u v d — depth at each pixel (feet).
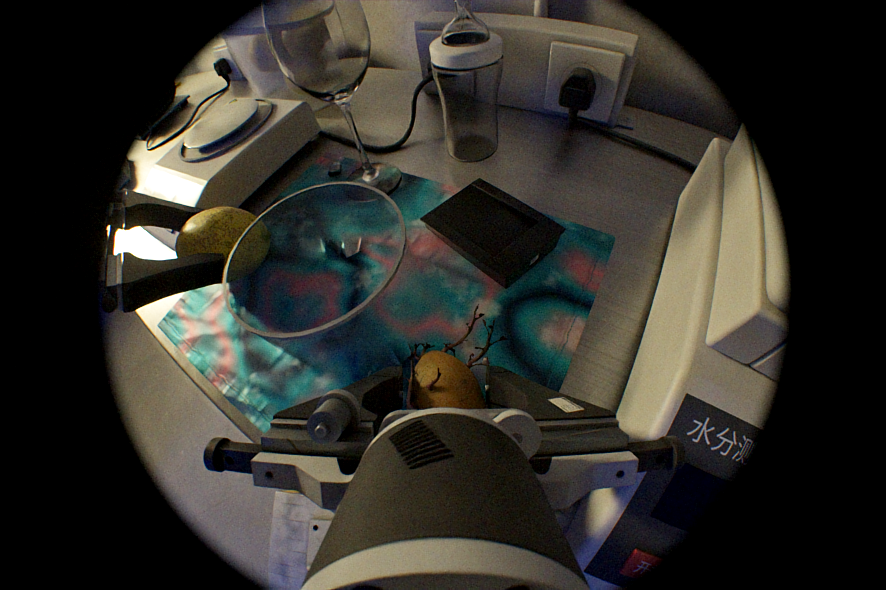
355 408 0.359
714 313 0.430
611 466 0.308
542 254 0.838
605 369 0.703
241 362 0.822
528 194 1.025
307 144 1.370
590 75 0.986
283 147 1.221
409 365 0.762
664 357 0.502
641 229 0.897
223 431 3.380
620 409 0.601
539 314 0.793
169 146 1.694
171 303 0.978
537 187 1.038
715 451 0.382
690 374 0.415
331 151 1.311
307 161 1.296
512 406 0.507
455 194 0.984
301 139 1.283
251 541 2.725
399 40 1.688
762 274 0.340
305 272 0.960
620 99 1.055
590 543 0.416
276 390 0.770
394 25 1.616
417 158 1.201
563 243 0.898
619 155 1.083
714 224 0.546
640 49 1.139
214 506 2.928
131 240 1.226
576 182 1.030
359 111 1.474
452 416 0.273
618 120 1.181
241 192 1.132
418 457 0.206
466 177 1.106
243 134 1.149
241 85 2.020
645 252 0.854
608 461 0.310
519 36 1.051
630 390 0.598
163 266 0.649
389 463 0.212
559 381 0.700
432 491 0.168
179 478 3.104
